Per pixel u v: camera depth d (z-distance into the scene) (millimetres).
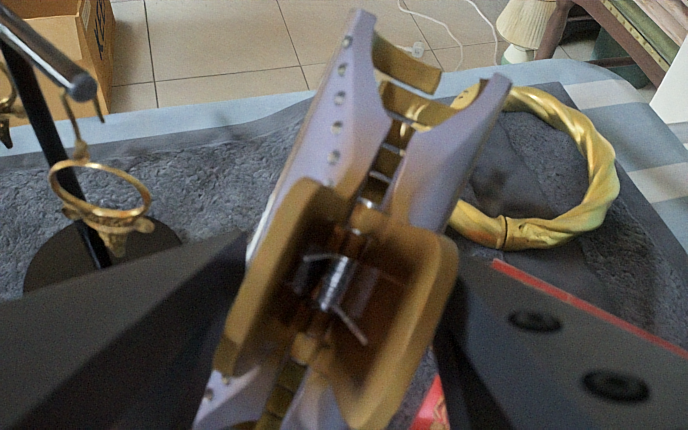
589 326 67
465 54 1778
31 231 189
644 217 209
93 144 215
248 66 1681
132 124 228
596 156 215
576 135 225
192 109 237
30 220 192
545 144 229
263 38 1766
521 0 1485
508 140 229
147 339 66
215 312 91
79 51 1303
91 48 1376
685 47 687
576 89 258
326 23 1834
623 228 205
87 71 101
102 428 57
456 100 229
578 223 192
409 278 84
